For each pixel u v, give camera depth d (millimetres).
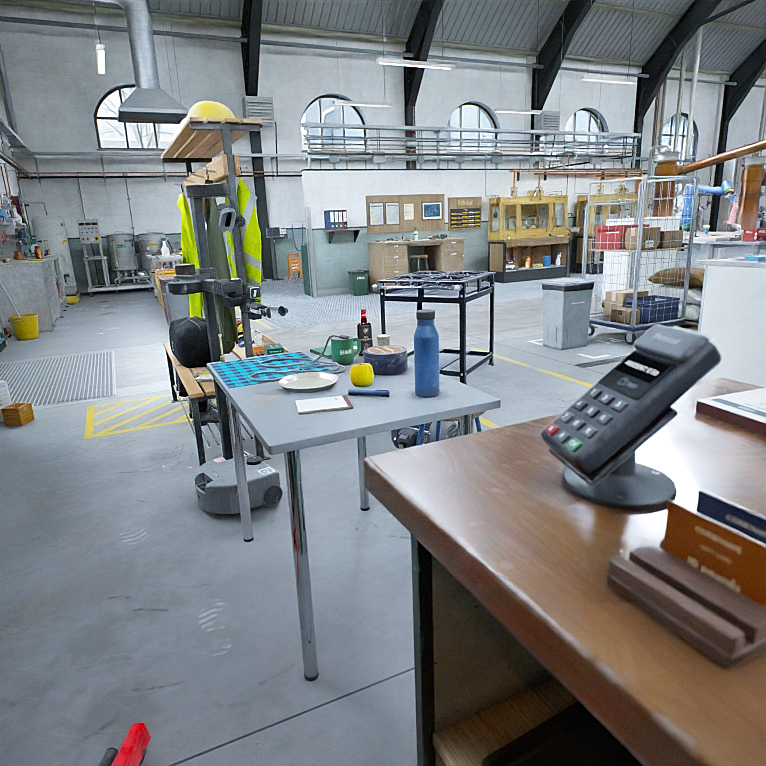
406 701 1501
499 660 826
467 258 10918
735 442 700
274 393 1719
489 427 3423
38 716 1503
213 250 2798
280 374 1931
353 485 2744
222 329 2951
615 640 386
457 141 10288
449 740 789
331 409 1535
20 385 4837
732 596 388
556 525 531
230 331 2951
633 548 490
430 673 774
